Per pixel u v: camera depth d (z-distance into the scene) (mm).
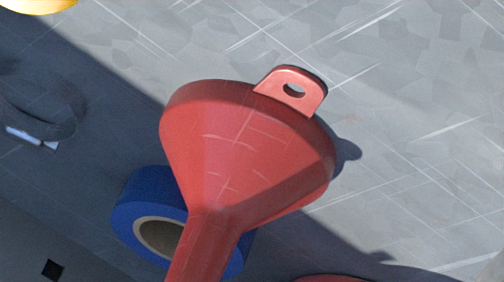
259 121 465
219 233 467
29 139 539
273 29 438
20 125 540
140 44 473
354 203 516
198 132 472
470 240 510
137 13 457
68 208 609
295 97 463
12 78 525
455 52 415
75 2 407
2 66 512
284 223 550
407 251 534
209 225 467
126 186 551
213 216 469
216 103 468
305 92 458
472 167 467
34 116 545
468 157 462
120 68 491
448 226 507
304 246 561
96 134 540
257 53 453
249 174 468
